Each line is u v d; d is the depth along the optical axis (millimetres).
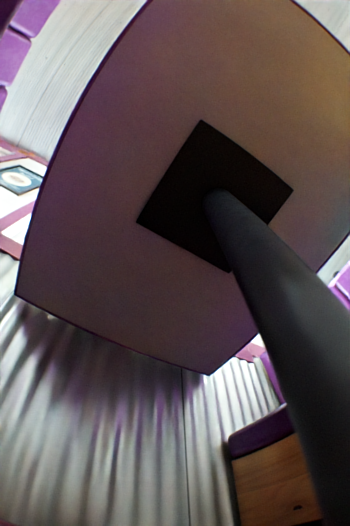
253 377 1036
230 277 627
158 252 582
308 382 106
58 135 1696
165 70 372
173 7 291
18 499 231
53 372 546
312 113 412
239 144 457
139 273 611
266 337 162
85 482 347
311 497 298
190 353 780
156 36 329
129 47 340
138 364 748
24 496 246
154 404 644
